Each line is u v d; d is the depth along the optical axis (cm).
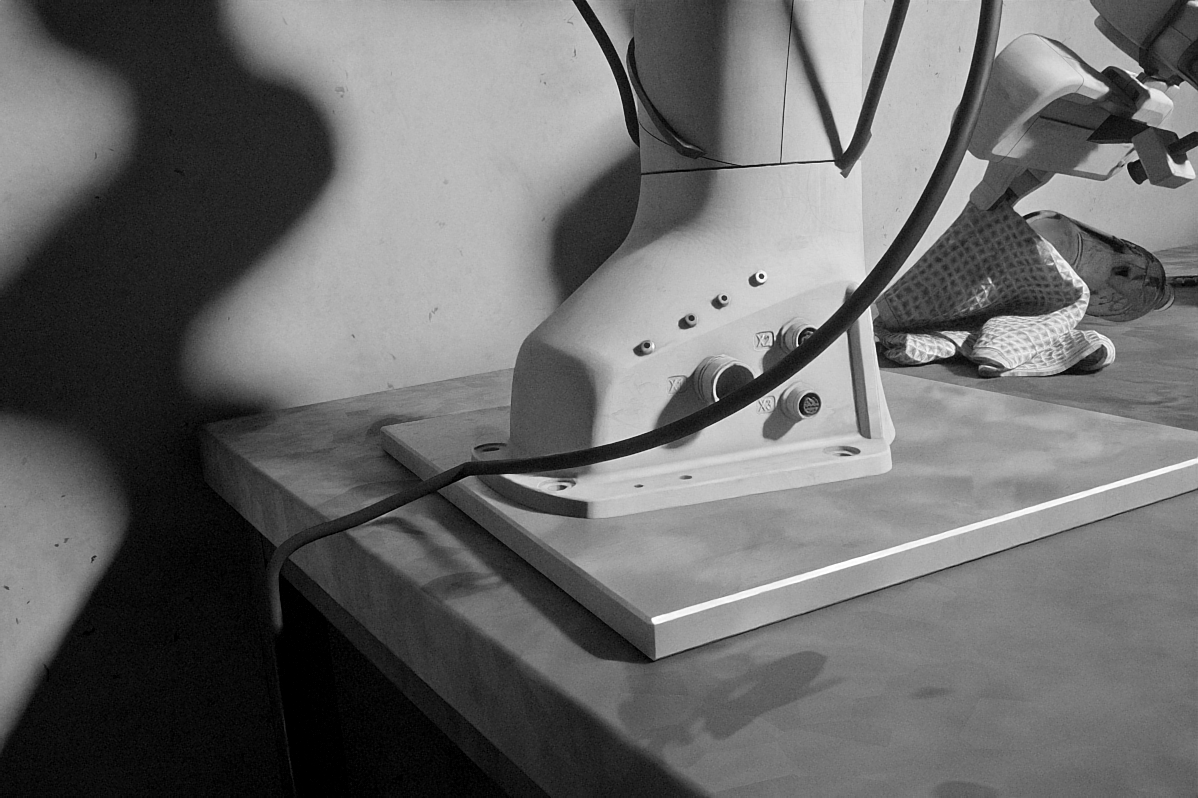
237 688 76.9
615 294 45.1
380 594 42.7
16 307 64.6
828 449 45.4
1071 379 66.8
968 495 40.5
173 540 72.5
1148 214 143.7
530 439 46.0
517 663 32.4
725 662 31.2
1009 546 38.3
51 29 63.4
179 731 74.8
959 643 31.5
